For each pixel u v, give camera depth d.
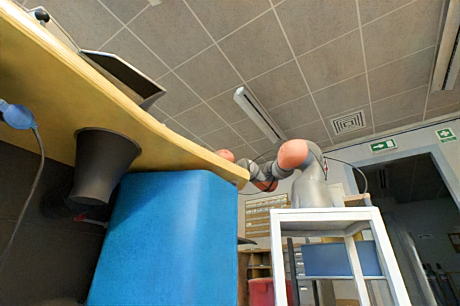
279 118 3.142
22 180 0.722
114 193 0.975
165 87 2.666
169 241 0.677
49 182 0.783
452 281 4.935
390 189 5.430
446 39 2.042
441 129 2.996
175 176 0.791
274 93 2.729
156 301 0.598
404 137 3.201
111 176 0.644
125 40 2.152
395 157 3.135
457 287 5.067
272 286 1.308
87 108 0.570
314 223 1.022
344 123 3.214
